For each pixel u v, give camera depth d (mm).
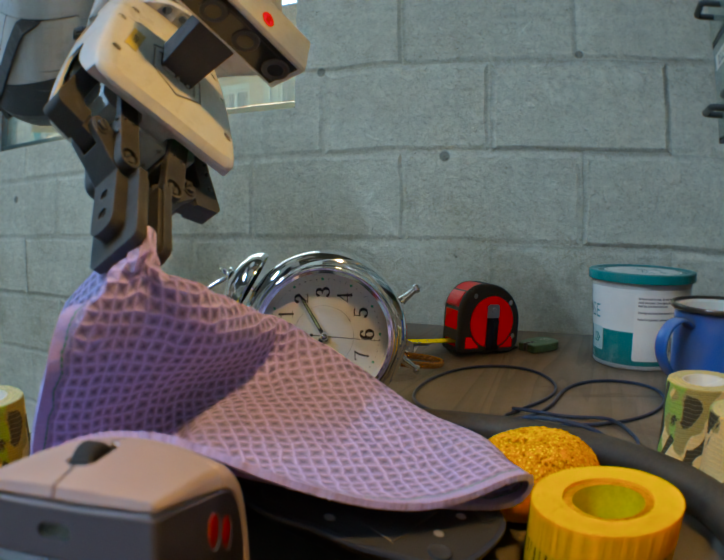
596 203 763
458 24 805
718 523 227
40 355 1232
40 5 360
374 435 284
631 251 752
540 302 808
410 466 264
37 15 365
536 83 774
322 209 919
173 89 290
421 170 852
